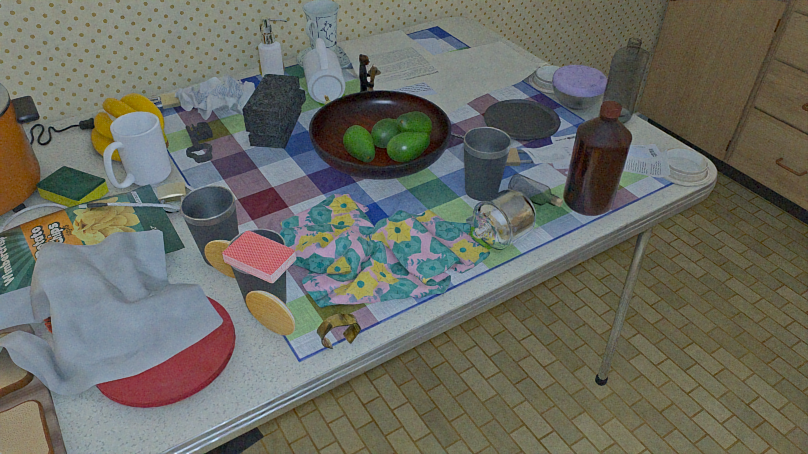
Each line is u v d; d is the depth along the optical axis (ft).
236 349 3.103
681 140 8.674
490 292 3.402
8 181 3.711
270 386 2.947
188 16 4.804
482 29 5.789
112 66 4.713
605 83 4.616
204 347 3.053
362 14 5.607
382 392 5.813
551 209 3.900
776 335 6.329
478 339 6.271
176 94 4.752
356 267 3.294
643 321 6.453
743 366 6.049
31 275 3.211
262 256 2.949
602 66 7.861
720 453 5.385
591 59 7.669
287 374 2.997
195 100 4.618
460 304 3.327
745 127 7.502
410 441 5.452
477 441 5.455
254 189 4.029
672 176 4.122
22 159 3.782
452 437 5.482
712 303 6.639
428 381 5.904
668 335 6.322
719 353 6.161
